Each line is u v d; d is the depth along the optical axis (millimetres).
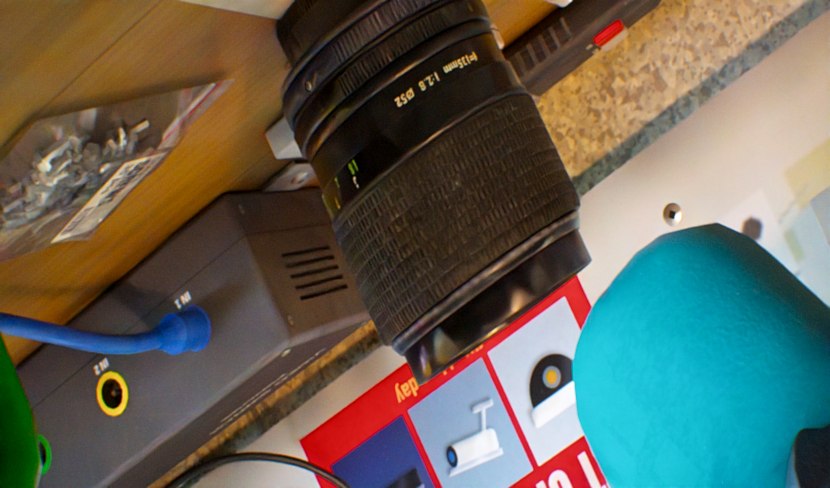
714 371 99
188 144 437
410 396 711
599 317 107
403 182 359
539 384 691
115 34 320
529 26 605
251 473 740
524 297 358
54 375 543
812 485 90
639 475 103
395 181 359
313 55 368
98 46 319
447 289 357
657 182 670
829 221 628
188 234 523
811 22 662
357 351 738
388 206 361
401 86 361
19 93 312
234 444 762
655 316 102
